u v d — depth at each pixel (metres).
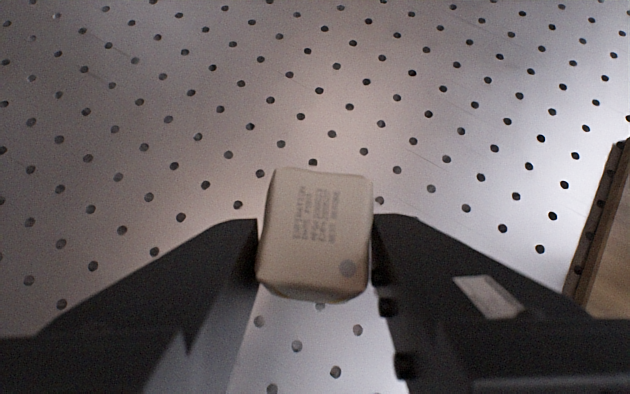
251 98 0.236
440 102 0.240
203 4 0.261
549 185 0.223
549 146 0.232
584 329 0.052
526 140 0.233
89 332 0.056
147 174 0.216
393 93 0.241
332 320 0.192
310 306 0.194
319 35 0.255
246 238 0.108
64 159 0.217
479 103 0.241
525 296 0.072
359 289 0.099
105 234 0.203
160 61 0.243
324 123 0.232
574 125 0.238
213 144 0.224
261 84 0.240
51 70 0.238
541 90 0.246
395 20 0.262
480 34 0.261
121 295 0.079
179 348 0.055
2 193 0.209
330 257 0.101
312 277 0.099
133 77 0.238
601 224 0.210
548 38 0.262
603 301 0.189
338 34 0.256
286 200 0.107
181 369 0.056
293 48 0.251
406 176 0.221
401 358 0.076
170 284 0.082
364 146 0.227
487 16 0.267
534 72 0.252
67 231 0.203
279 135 0.228
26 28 0.248
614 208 0.208
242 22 0.257
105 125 0.226
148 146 0.227
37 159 0.216
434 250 0.094
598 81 0.251
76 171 0.215
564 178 0.225
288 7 0.263
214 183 0.215
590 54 0.258
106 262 0.198
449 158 0.228
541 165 0.227
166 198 0.211
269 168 0.220
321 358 0.186
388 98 0.240
